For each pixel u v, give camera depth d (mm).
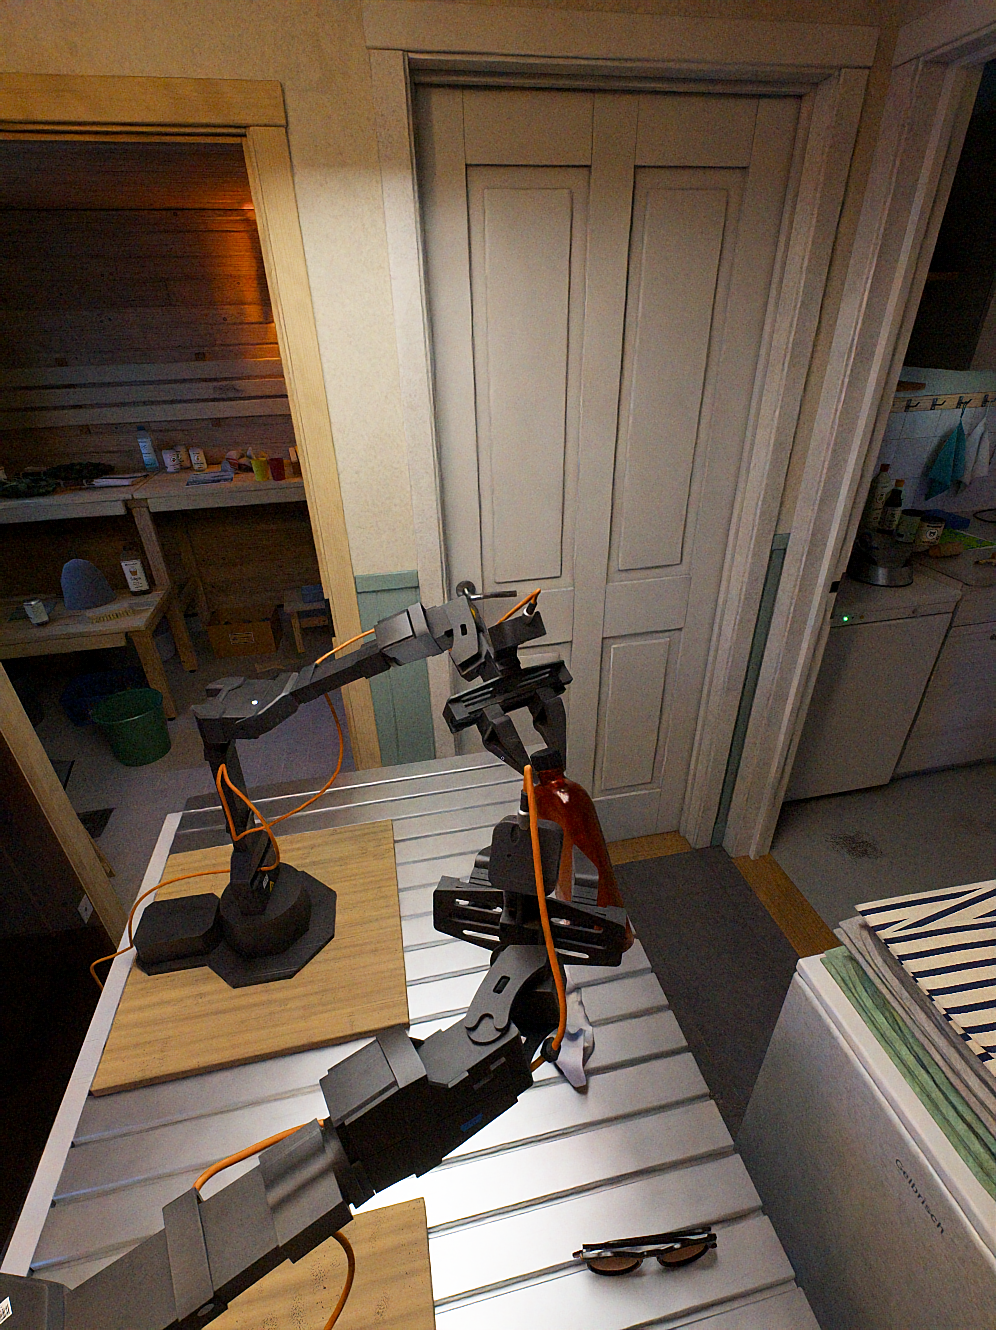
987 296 1776
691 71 1117
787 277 1344
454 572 1567
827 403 1420
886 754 2246
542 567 1616
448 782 1331
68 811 1697
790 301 1344
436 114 1125
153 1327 287
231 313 3044
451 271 1248
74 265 2834
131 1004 896
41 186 2275
